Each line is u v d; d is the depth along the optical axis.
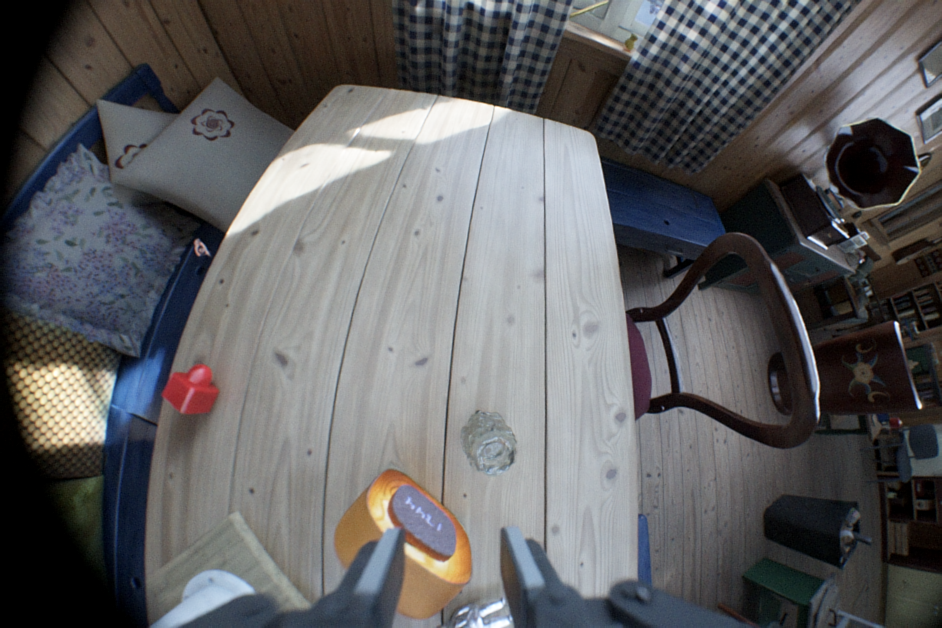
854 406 0.882
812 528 0.702
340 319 0.288
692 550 0.834
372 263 0.333
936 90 0.397
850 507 0.654
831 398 1.011
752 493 1.046
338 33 0.571
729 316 1.585
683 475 1.011
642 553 0.471
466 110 0.538
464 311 0.347
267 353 0.236
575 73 0.781
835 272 1.306
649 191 1.117
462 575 0.149
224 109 0.419
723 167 1.125
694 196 1.248
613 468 0.307
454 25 0.510
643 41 0.587
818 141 0.858
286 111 0.786
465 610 0.171
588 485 0.288
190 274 0.410
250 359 0.224
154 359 0.297
